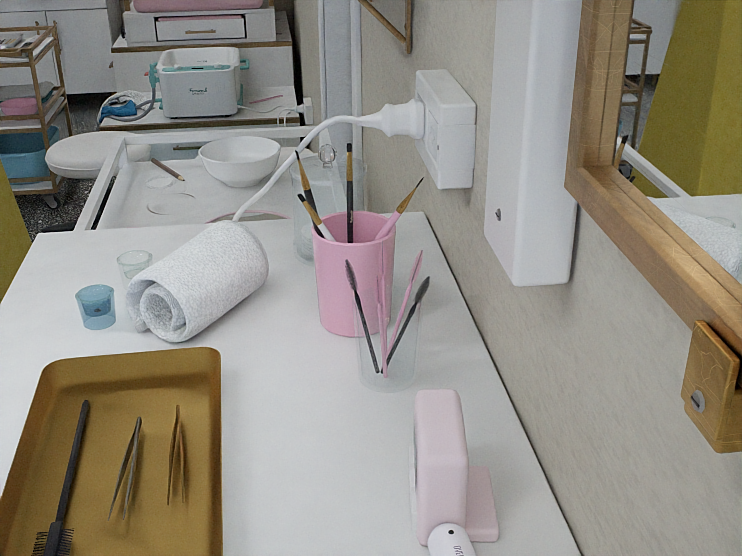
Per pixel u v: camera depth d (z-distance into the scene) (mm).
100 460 565
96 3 4093
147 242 873
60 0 4067
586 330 468
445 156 696
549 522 513
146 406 618
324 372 659
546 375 545
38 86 2974
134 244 869
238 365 669
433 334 708
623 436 425
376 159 1357
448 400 512
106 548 494
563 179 450
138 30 3800
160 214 1208
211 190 1288
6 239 1982
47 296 772
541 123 434
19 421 607
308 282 792
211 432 588
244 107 3538
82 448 576
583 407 480
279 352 685
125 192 1284
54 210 3196
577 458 496
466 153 697
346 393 634
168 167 1359
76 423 601
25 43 3109
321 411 615
